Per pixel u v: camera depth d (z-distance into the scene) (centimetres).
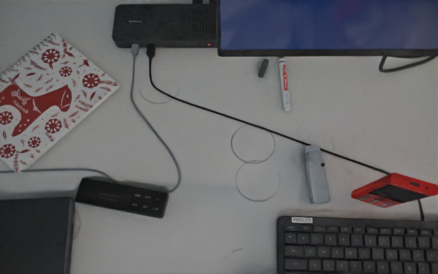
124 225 54.8
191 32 62.6
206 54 64.2
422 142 58.6
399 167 57.3
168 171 57.4
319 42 44.1
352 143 58.6
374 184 47.2
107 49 64.8
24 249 51.9
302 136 59.1
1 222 53.2
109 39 65.5
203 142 58.9
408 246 51.2
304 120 60.0
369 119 59.9
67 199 54.2
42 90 61.2
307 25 40.7
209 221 54.9
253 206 55.5
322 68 63.1
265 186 56.5
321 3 37.0
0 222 53.2
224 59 63.9
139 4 64.6
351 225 52.5
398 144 58.5
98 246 53.8
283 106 60.9
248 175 57.1
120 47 64.3
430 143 58.5
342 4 37.2
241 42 44.1
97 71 62.3
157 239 54.1
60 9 67.7
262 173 57.2
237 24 40.6
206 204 55.7
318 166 55.0
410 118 59.9
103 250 53.6
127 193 54.6
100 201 54.2
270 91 61.8
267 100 61.2
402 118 59.9
